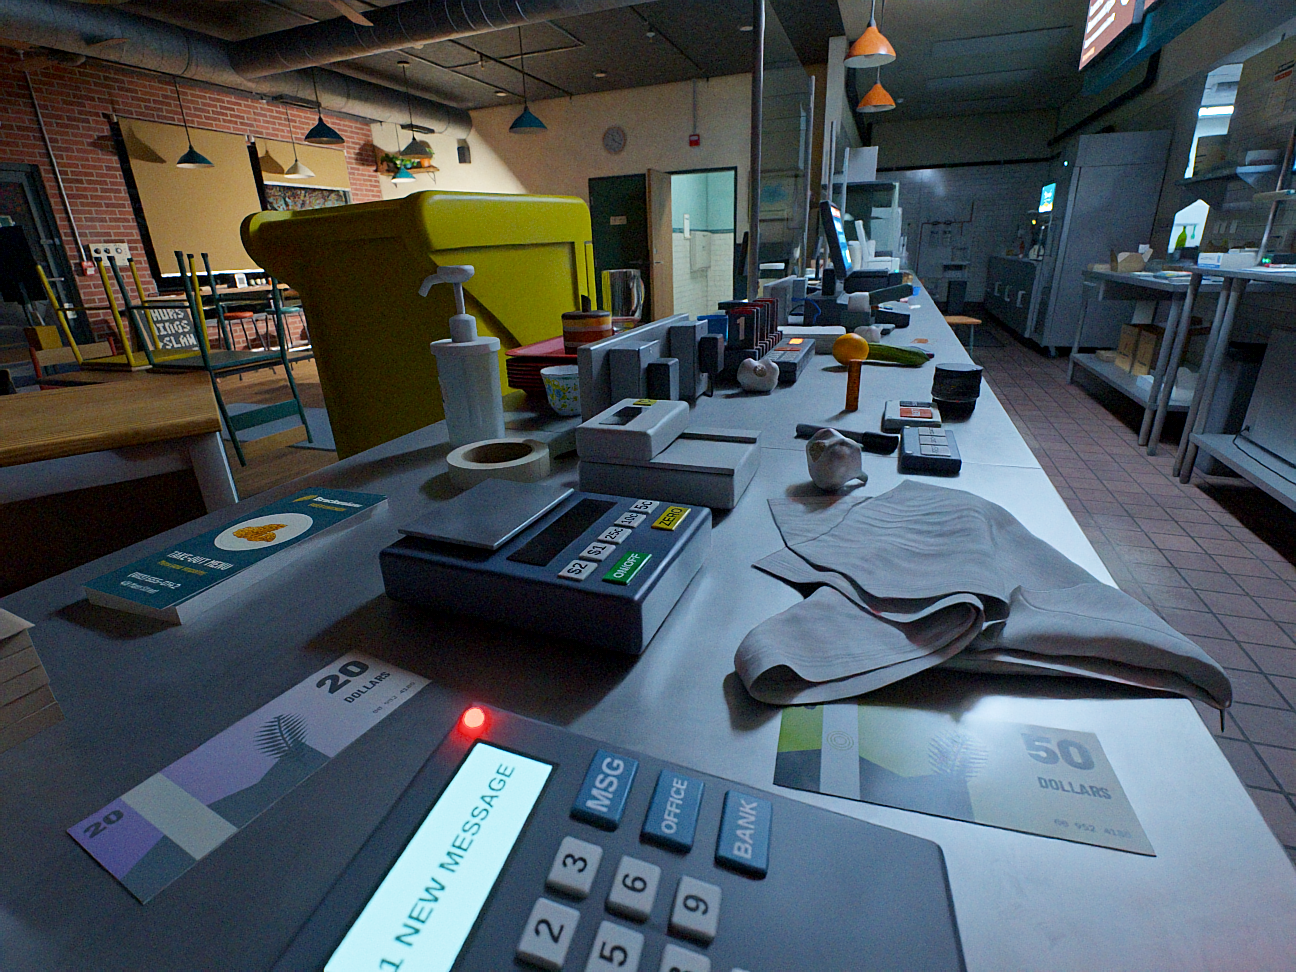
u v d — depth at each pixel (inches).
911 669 13.34
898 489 23.64
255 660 15.24
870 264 151.43
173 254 255.12
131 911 9.28
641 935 7.09
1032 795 10.71
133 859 10.09
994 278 356.47
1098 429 152.03
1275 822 49.11
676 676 14.16
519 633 15.99
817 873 8.17
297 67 191.98
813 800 10.85
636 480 23.40
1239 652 69.51
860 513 21.87
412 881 7.32
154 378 57.71
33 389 219.85
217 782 11.60
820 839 8.65
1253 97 157.30
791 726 12.51
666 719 12.87
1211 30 167.57
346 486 26.87
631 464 23.28
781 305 70.26
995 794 10.77
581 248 77.04
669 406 26.03
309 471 142.51
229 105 272.43
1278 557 89.41
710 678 14.05
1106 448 138.28
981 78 291.35
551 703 13.45
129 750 12.47
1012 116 371.18
